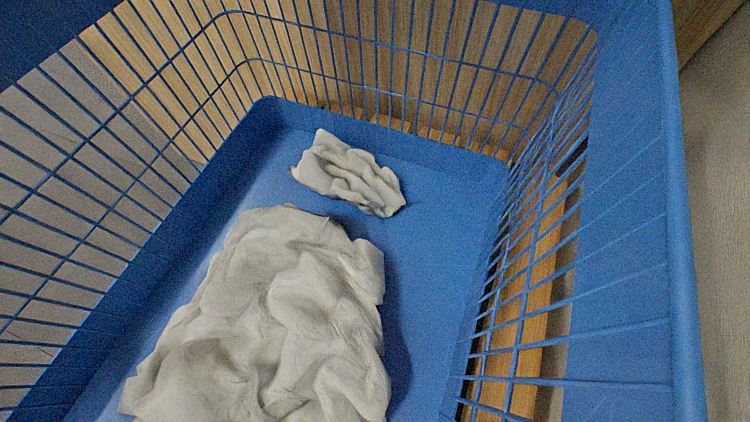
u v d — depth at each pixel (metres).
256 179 0.422
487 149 0.447
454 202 0.403
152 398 0.231
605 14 0.214
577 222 0.420
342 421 0.254
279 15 0.418
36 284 0.818
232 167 0.412
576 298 0.133
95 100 1.133
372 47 0.405
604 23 0.215
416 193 0.410
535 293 0.351
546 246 0.377
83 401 0.303
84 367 0.301
